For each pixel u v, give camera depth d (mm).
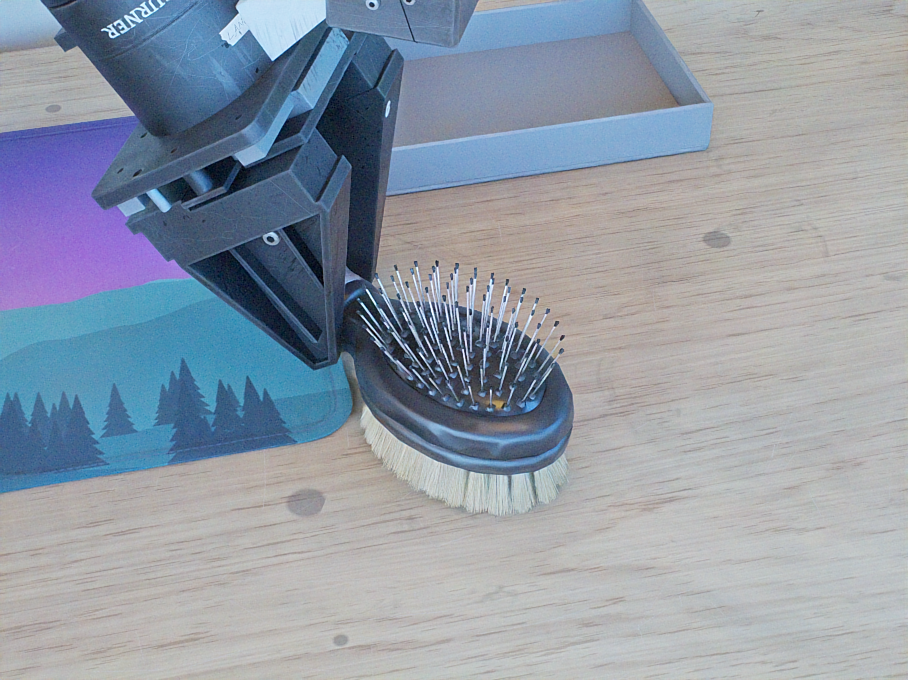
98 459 574
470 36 782
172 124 517
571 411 542
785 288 647
